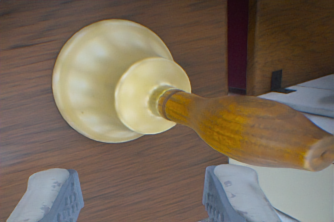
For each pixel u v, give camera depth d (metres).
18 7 0.182
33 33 0.190
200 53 0.233
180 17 0.215
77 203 0.103
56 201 0.087
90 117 0.209
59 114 0.219
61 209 0.087
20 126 0.214
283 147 0.103
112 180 0.261
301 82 0.698
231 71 0.712
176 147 0.267
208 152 0.282
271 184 0.398
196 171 0.288
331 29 0.657
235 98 0.122
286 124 0.104
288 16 0.609
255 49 0.620
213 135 0.124
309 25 0.635
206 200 0.104
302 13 0.616
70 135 0.229
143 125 0.185
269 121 0.106
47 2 0.185
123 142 0.247
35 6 0.184
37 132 0.220
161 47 0.211
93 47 0.192
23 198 0.090
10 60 0.193
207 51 0.234
